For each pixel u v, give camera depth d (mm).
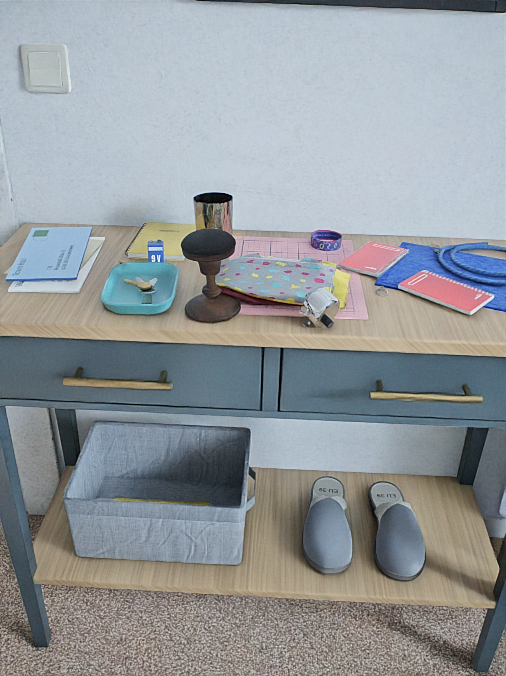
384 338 931
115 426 1435
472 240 1247
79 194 1269
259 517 1419
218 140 1203
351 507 1450
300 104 1163
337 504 1357
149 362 991
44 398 1036
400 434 1527
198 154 1218
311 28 1099
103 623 1436
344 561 1283
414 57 1114
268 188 1244
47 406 1046
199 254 903
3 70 1158
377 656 1381
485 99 1143
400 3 1054
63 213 1290
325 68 1130
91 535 1279
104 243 1201
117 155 1226
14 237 1218
